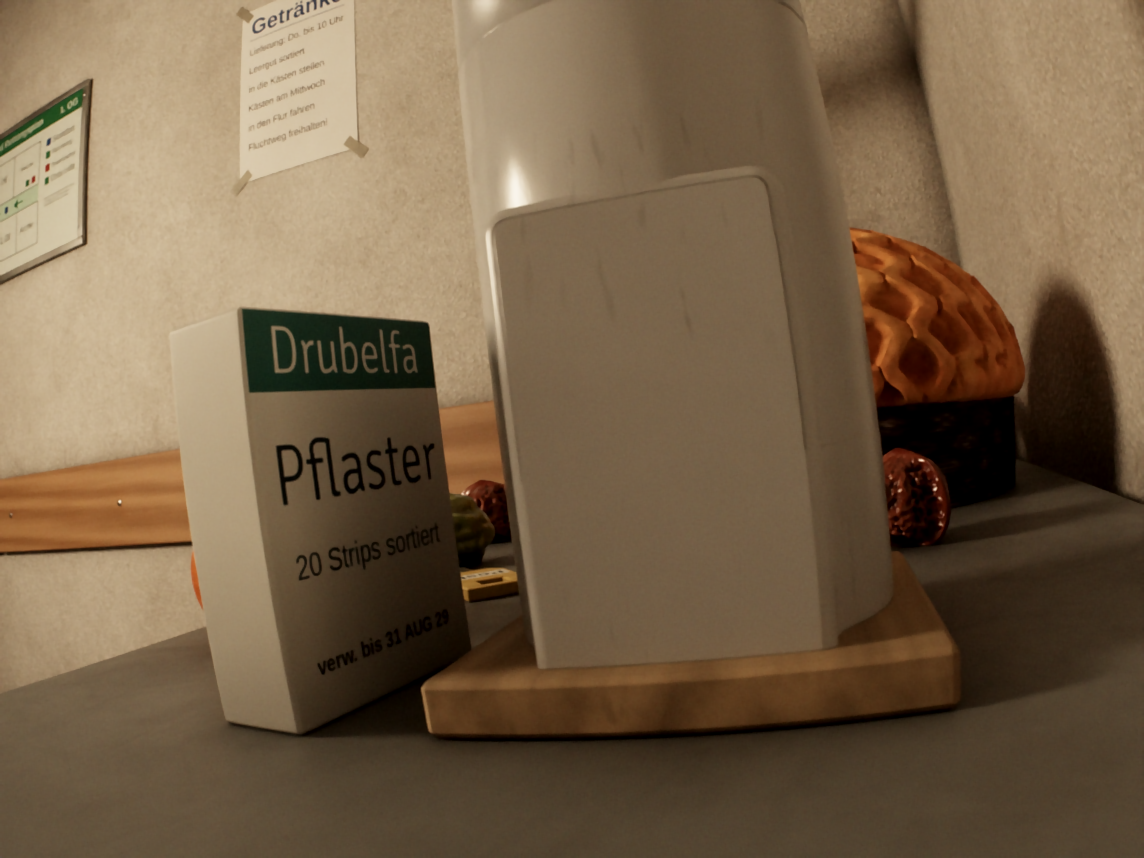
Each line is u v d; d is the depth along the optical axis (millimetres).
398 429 227
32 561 1354
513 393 172
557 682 165
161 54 1207
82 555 1301
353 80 1089
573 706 163
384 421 222
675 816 123
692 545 164
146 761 164
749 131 165
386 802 140
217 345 182
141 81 1223
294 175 1124
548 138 170
